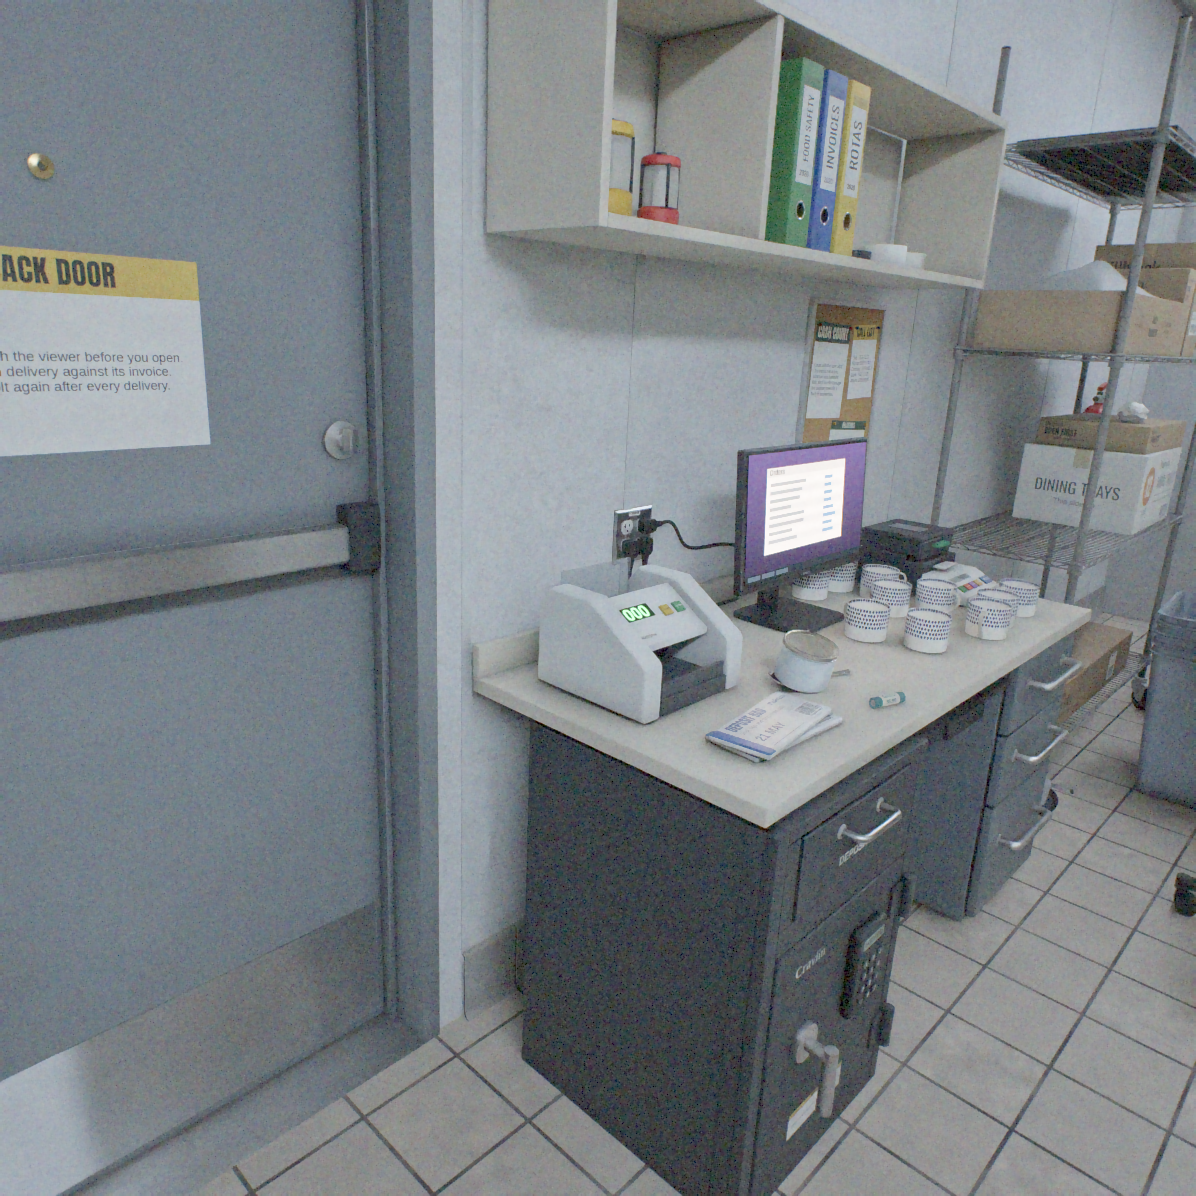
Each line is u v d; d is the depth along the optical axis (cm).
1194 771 276.5
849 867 138.8
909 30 221.7
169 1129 150.9
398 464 146.3
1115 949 212.1
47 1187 137.6
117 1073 141.8
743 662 174.0
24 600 111.5
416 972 171.6
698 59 155.1
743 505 176.8
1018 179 287.9
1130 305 231.4
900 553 226.2
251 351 131.6
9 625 116.8
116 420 120.5
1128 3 322.3
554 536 171.3
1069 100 303.4
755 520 180.2
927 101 191.0
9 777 120.8
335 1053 171.3
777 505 185.2
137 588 121.1
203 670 137.3
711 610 159.7
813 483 194.3
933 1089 169.8
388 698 160.7
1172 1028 187.9
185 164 119.6
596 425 172.8
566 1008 159.5
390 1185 146.2
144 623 129.2
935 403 280.5
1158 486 305.7
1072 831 263.6
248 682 143.2
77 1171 140.6
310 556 138.9
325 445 142.7
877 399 252.5
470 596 159.1
